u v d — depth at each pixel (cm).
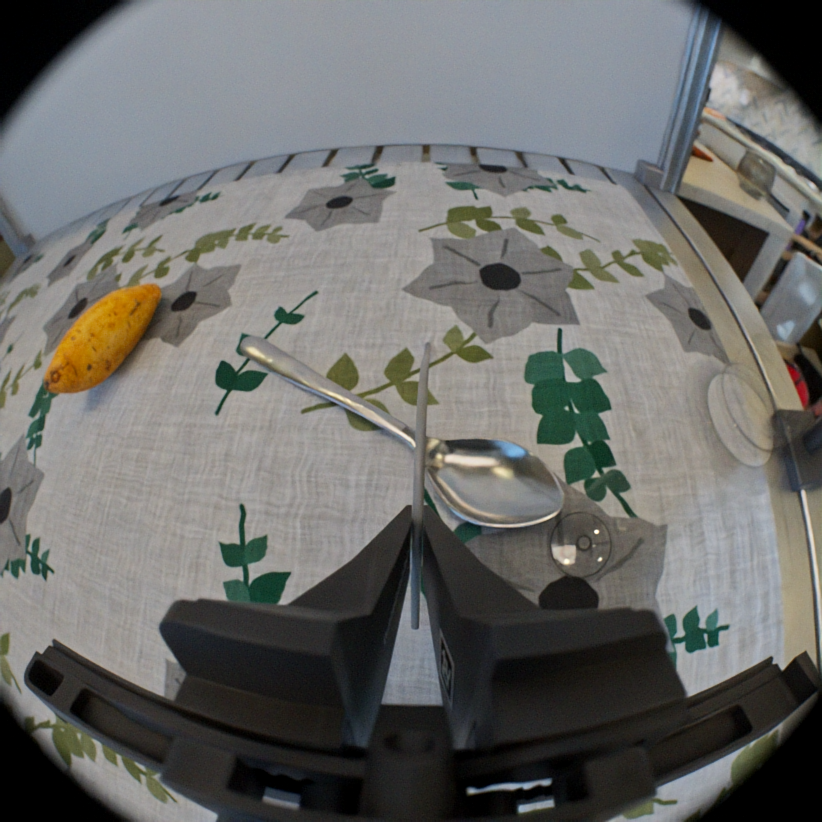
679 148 29.8
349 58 28.7
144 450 19.0
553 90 30.2
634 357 21.4
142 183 39.8
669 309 23.8
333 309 23.9
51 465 18.4
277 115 34.7
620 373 20.8
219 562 15.9
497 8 21.9
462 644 6.2
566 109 32.1
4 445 19.2
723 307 24.5
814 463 15.4
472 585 7.6
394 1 22.1
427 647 14.1
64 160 31.3
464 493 17.1
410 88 32.3
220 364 22.0
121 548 15.9
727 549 14.8
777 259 84.9
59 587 14.1
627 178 36.6
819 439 14.6
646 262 26.7
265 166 38.4
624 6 17.7
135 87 25.9
